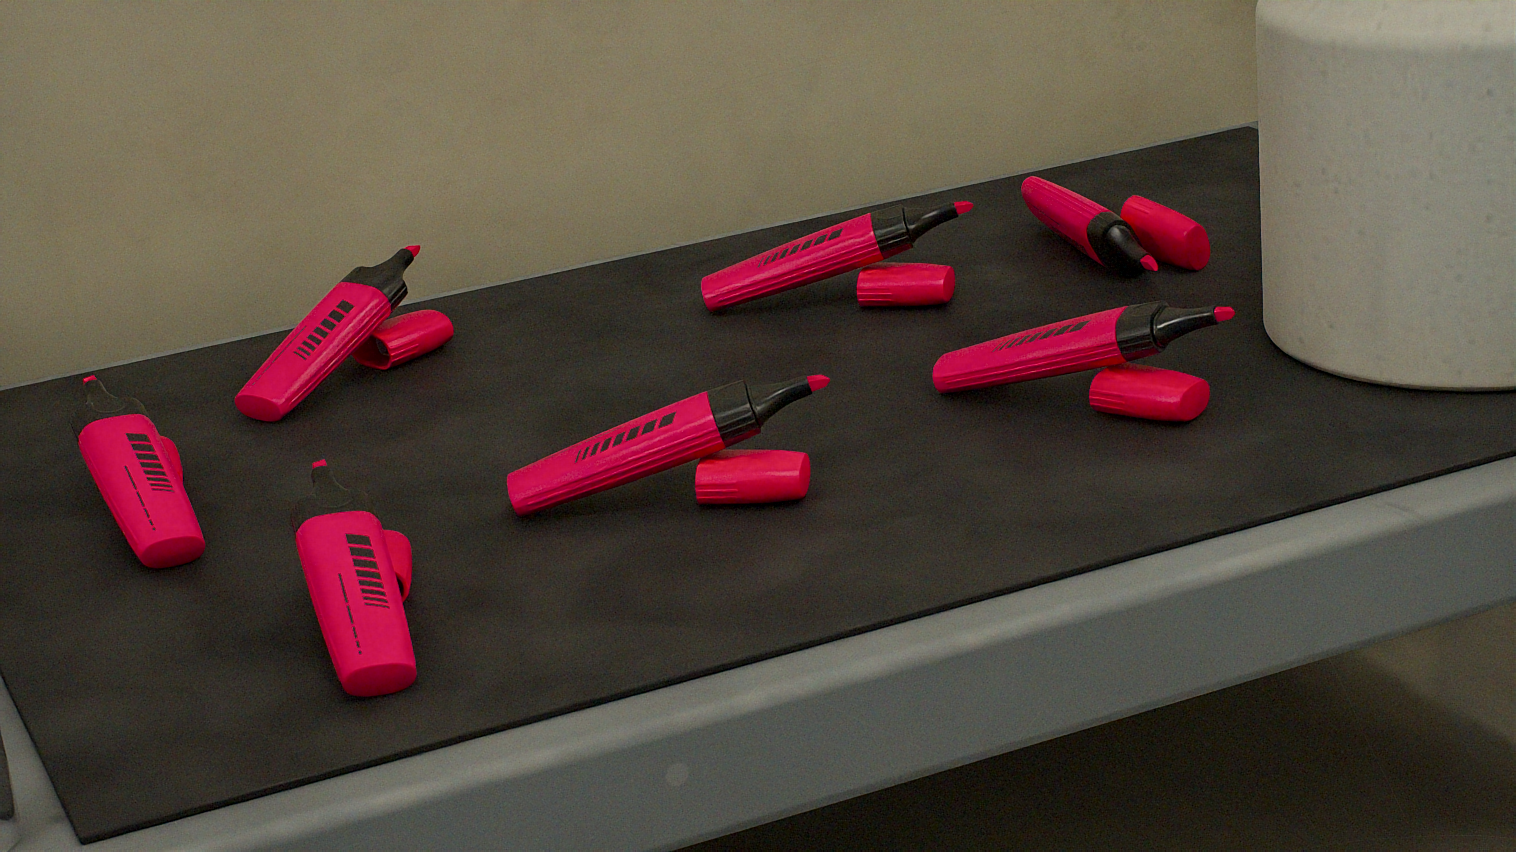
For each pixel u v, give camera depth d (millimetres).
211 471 1033
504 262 1274
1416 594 919
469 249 1265
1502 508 923
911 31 1325
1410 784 1080
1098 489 942
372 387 1106
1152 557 893
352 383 1113
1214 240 1190
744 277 1146
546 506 958
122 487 963
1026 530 915
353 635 842
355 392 1102
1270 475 941
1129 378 998
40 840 779
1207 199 1247
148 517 949
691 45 1280
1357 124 978
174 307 1216
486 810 799
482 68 1242
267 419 1077
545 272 1242
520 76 1251
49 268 1189
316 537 880
